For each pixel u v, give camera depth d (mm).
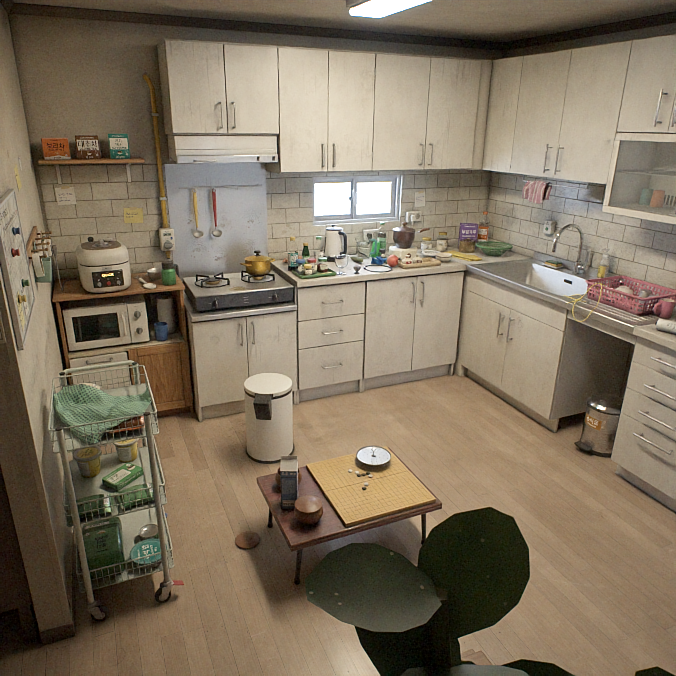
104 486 2163
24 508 1811
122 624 2085
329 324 3608
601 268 3441
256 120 3259
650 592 2259
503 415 3624
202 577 2305
